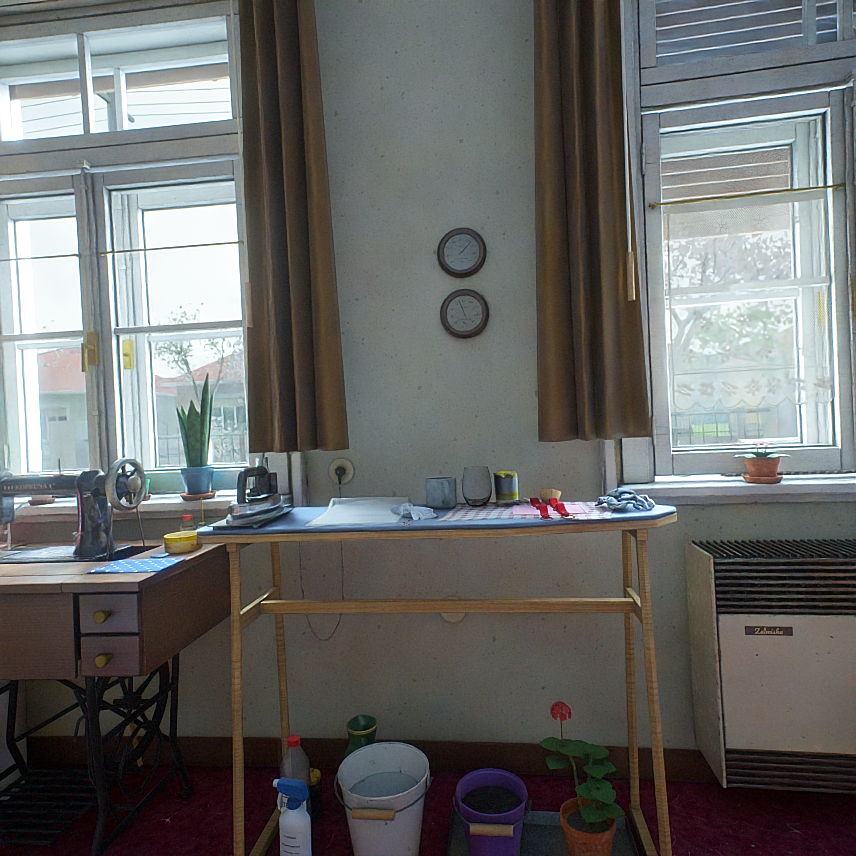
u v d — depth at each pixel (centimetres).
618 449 172.0
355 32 181.0
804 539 165.8
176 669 168.3
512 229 175.4
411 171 179.2
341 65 181.7
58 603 133.3
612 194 155.1
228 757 187.5
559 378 150.0
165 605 138.0
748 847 144.4
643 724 171.8
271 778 179.6
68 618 133.0
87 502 155.9
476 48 176.4
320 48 182.5
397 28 179.4
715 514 168.7
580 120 153.4
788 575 143.8
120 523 192.4
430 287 178.7
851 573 142.2
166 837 156.8
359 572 182.3
